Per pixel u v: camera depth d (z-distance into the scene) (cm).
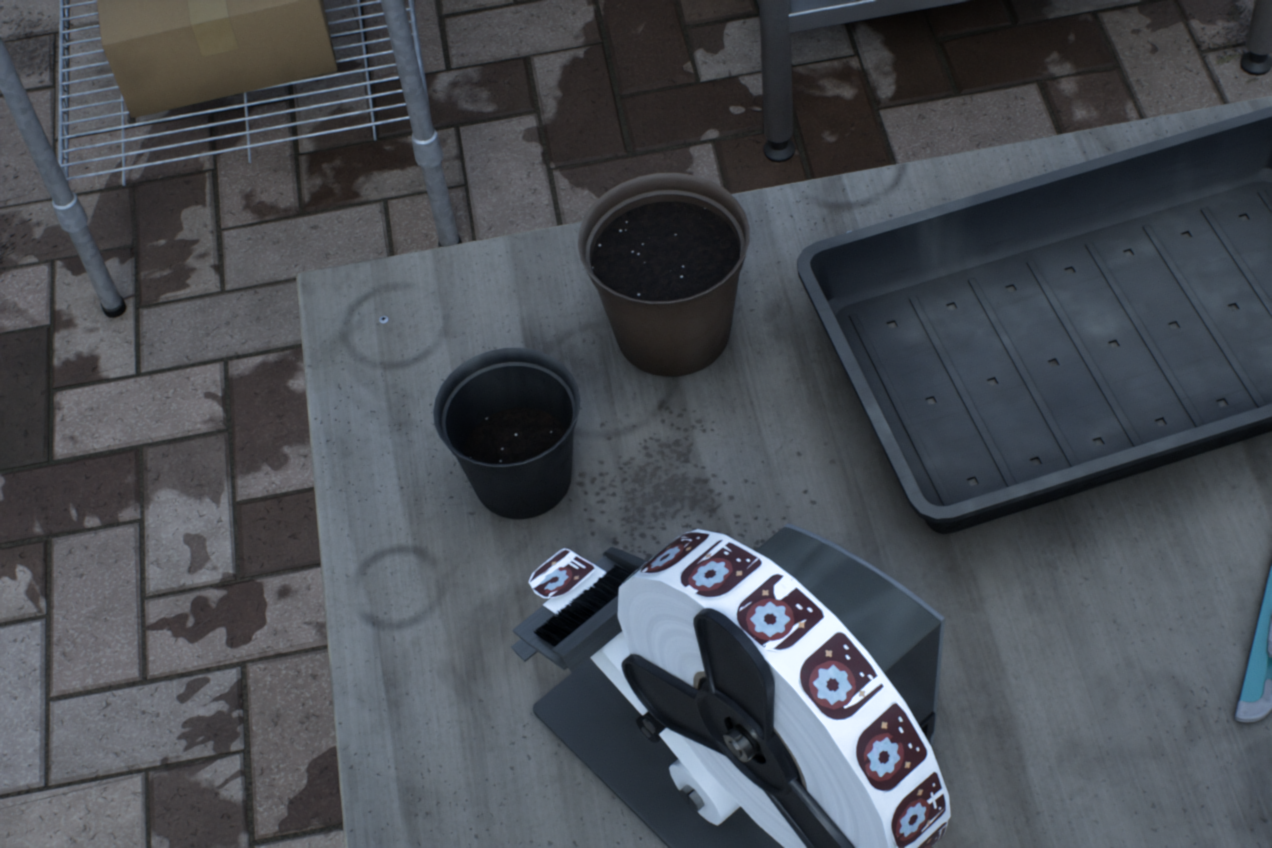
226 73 237.9
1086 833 112.7
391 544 128.2
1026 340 133.3
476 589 125.6
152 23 231.7
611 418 132.6
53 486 233.9
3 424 240.0
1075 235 138.2
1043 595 121.9
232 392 240.1
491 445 128.2
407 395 135.2
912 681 107.2
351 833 116.5
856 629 105.1
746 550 93.3
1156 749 115.3
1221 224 137.7
